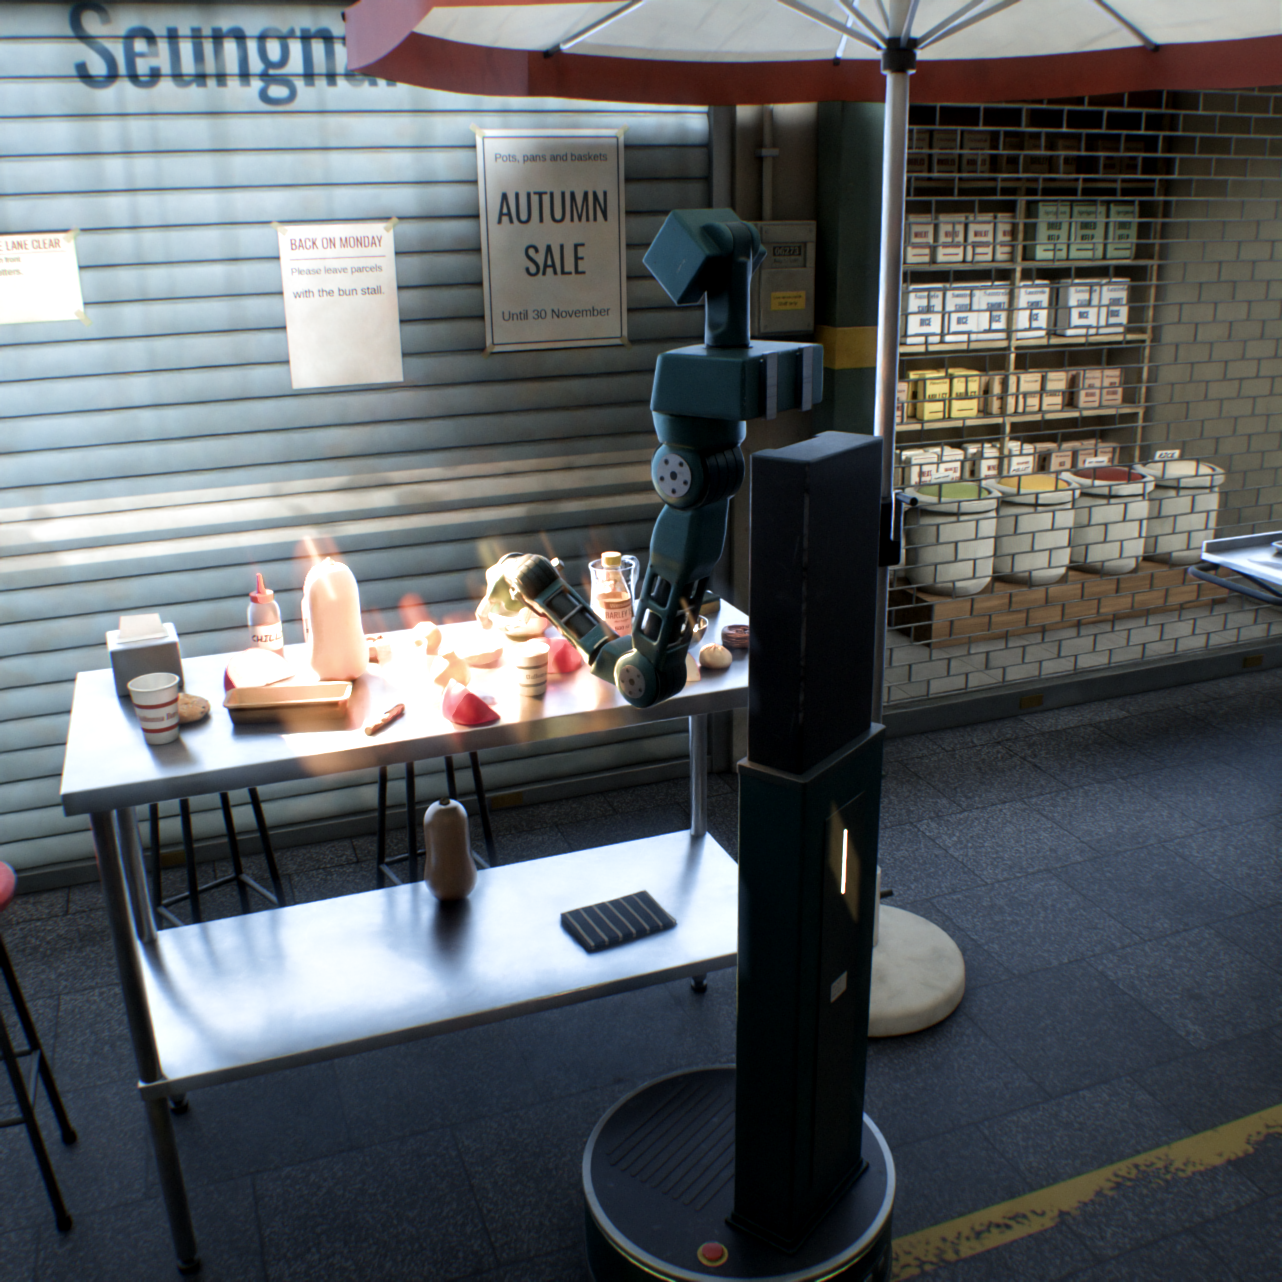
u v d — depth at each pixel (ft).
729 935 8.148
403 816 12.565
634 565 8.308
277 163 10.440
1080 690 15.311
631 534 12.618
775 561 5.330
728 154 11.705
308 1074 8.981
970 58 10.623
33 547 10.649
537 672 7.146
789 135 11.775
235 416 10.929
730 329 5.465
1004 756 13.971
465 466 11.804
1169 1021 9.382
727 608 8.685
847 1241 6.393
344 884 11.549
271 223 10.609
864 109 11.408
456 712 6.819
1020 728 14.701
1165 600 15.496
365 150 10.703
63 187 9.924
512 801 12.942
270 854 9.485
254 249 10.578
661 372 5.438
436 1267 7.293
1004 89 10.591
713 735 13.552
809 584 5.297
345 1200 7.807
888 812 12.746
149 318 10.442
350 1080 8.917
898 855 11.903
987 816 12.619
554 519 12.278
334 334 11.017
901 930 10.112
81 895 11.392
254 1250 7.414
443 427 11.626
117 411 10.613
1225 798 12.875
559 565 7.306
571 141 11.247
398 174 10.815
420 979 7.727
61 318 10.191
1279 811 12.571
